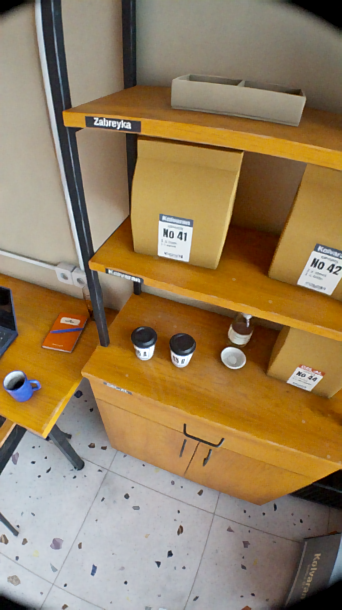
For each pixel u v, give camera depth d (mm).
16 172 970
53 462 1524
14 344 1171
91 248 680
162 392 859
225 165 539
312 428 787
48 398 1016
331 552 963
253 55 525
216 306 1064
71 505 1381
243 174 708
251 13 468
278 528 1317
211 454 1024
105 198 914
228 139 390
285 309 586
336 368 757
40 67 686
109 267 667
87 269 717
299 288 631
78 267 1195
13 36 639
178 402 839
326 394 838
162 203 593
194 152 541
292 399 849
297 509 1376
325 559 982
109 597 1106
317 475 840
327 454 735
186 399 846
